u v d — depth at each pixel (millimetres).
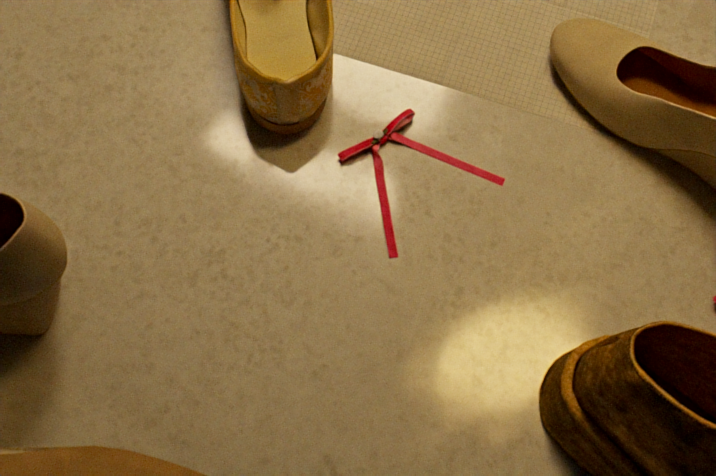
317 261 1008
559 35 1093
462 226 1031
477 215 1037
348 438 937
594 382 883
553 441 945
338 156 1052
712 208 1053
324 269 1004
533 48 1124
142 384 948
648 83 1104
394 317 987
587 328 992
